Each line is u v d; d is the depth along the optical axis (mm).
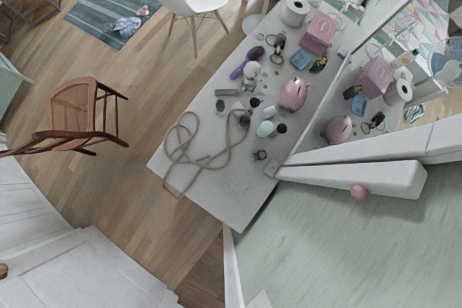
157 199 1490
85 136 912
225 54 1572
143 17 1598
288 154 713
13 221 975
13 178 1286
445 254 107
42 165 1503
